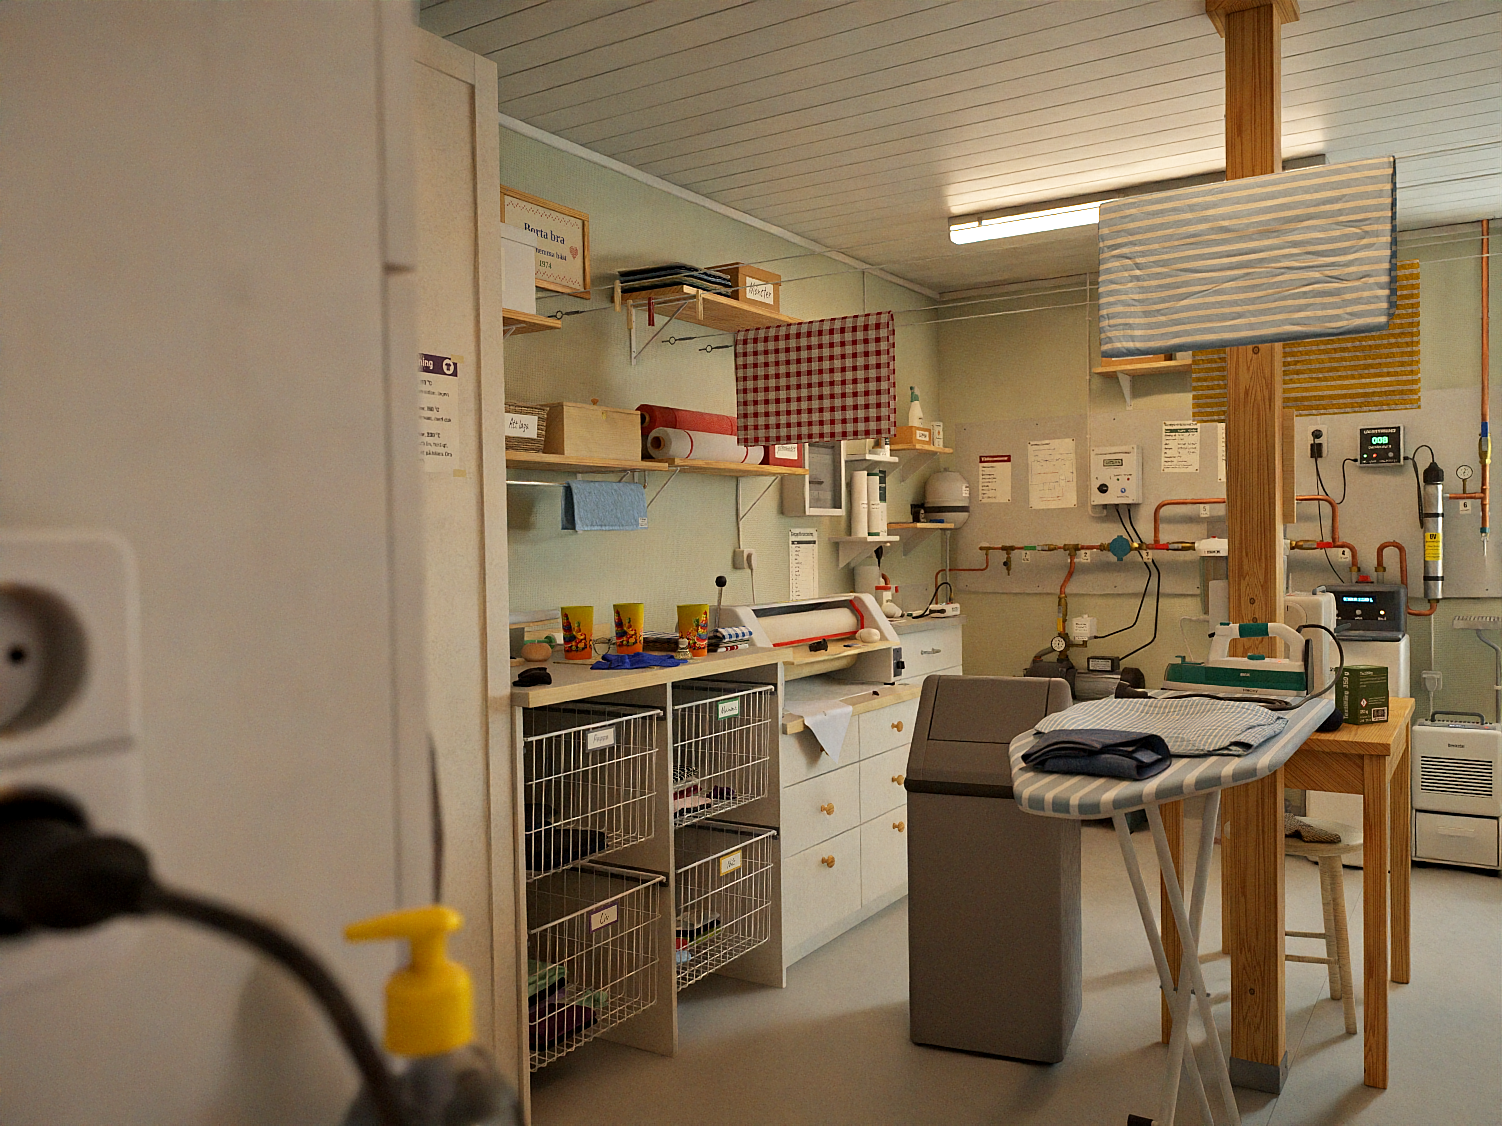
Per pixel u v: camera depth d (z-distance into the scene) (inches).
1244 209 82.18
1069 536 203.68
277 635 16.45
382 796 17.99
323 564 17.09
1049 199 156.72
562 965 114.59
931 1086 101.40
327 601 17.15
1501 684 171.31
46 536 12.18
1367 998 99.99
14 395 13.55
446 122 85.61
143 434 14.83
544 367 127.69
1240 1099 98.19
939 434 200.63
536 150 126.64
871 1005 119.18
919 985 108.60
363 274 17.69
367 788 17.75
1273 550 97.86
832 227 168.90
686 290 131.87
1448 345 173.57
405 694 18.46
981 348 211.78
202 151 15.50
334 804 17.25
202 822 15.51
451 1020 15.25
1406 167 145.14
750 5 98.30
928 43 106.45
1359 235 78.33
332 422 17.22
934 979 108.03
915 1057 107.10
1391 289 79.66
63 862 10.98
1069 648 195.82
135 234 14.75
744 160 138.46
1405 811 122.24
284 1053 16.55
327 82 17.15
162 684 15.04
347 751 17.45
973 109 123.10
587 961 112.88
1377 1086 99.79
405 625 18.46
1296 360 113.92
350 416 17.49
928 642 170.85
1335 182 79.28
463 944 87.02
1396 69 114.38
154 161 14.95
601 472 129.93
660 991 108.32
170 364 15.13
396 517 18.31
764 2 97.80
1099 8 99.90
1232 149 98.62
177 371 15.21
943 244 179.93
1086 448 201.67
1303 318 80.35
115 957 12.77
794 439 135.03
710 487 154.31
